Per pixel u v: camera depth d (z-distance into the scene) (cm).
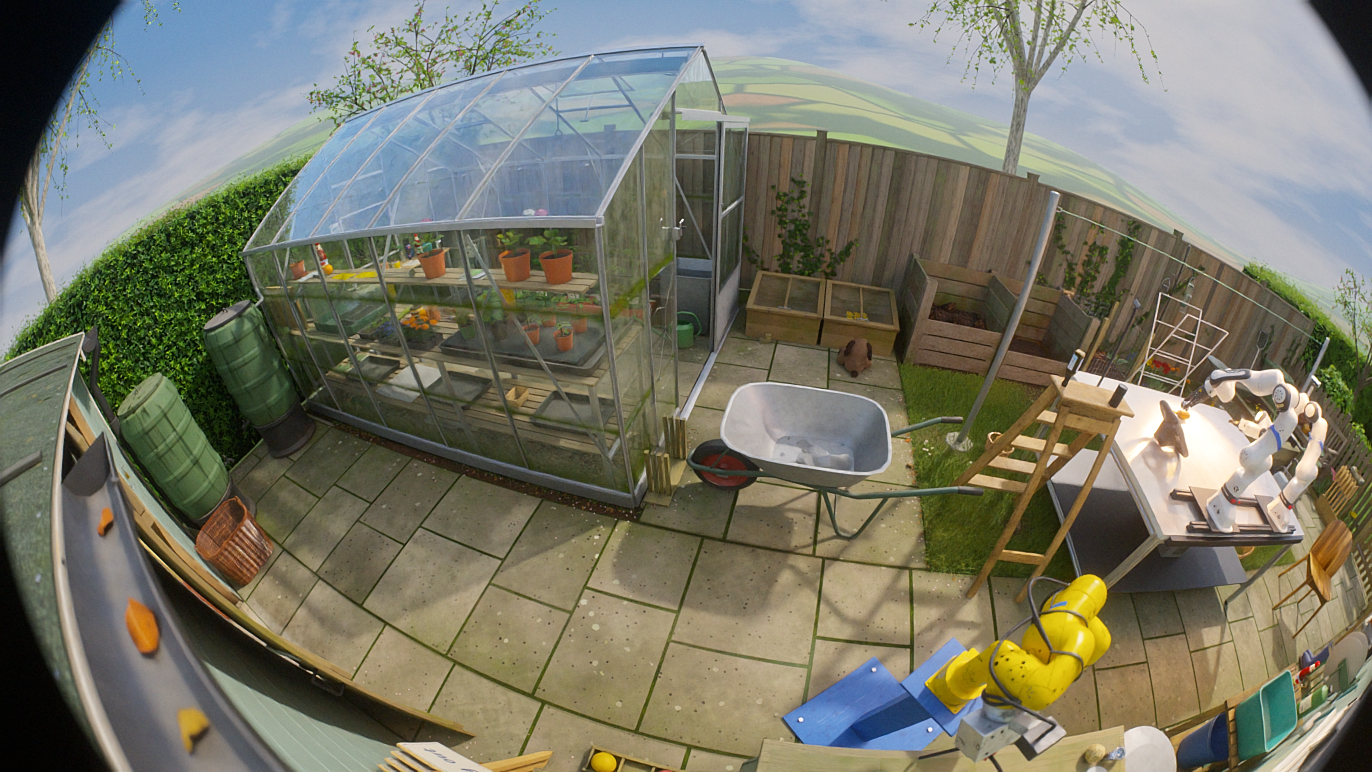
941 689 80.8
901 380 331.7
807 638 165.7
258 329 190.3
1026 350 350.0
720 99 235.5
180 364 155.0
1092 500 193.7
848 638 164.8
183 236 133.9
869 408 213.2
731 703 141.6
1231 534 97.9
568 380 183.6
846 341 361.8
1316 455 67.0
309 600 147.9
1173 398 187.4
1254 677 73.5
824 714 135.5
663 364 339.5
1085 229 297.6
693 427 279.6
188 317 157.5
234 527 153.6
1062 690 38.5
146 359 123.0
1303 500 166.5
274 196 205.2
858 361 329.5
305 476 216.8
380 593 163.1
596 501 226.5
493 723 123.9
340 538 184.3
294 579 154.8
